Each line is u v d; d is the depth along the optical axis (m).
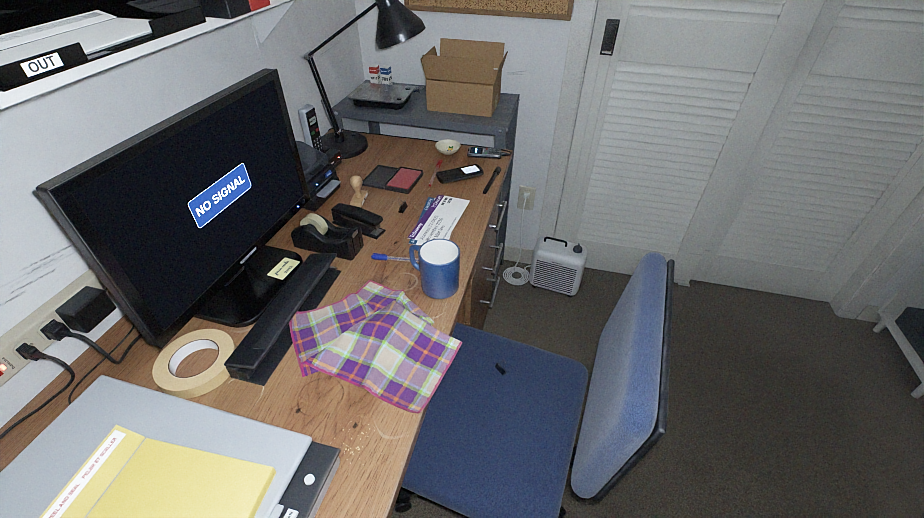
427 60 1.325
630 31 1.385
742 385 1.568
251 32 1.058
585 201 1.826
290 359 0.760
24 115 0.635
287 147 0.895
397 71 1.634
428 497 0.882
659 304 0.690
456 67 1.321
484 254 1.345
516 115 1.581
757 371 1.614
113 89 0.756
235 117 0.743
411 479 0.889
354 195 1.129
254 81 0.766
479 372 1.087
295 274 0.868
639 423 0.544
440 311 0.847
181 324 0.711
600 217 1.853
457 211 1.101
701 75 1.418
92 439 0.595
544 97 1.560
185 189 0.673
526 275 2.006
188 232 0.694
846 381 1.581
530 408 1.011
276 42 1.153
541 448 0.938
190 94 0.916
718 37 1.335
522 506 0.849
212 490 0.532
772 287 1.898
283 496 0.557
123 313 0.848
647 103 1.523
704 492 1.289
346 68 1.536
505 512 0.840
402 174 1.217
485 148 1.342
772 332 1.756
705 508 1.255
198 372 0.738
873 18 1.243
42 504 0.531
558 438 0.954
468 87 1.363
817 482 1.310
